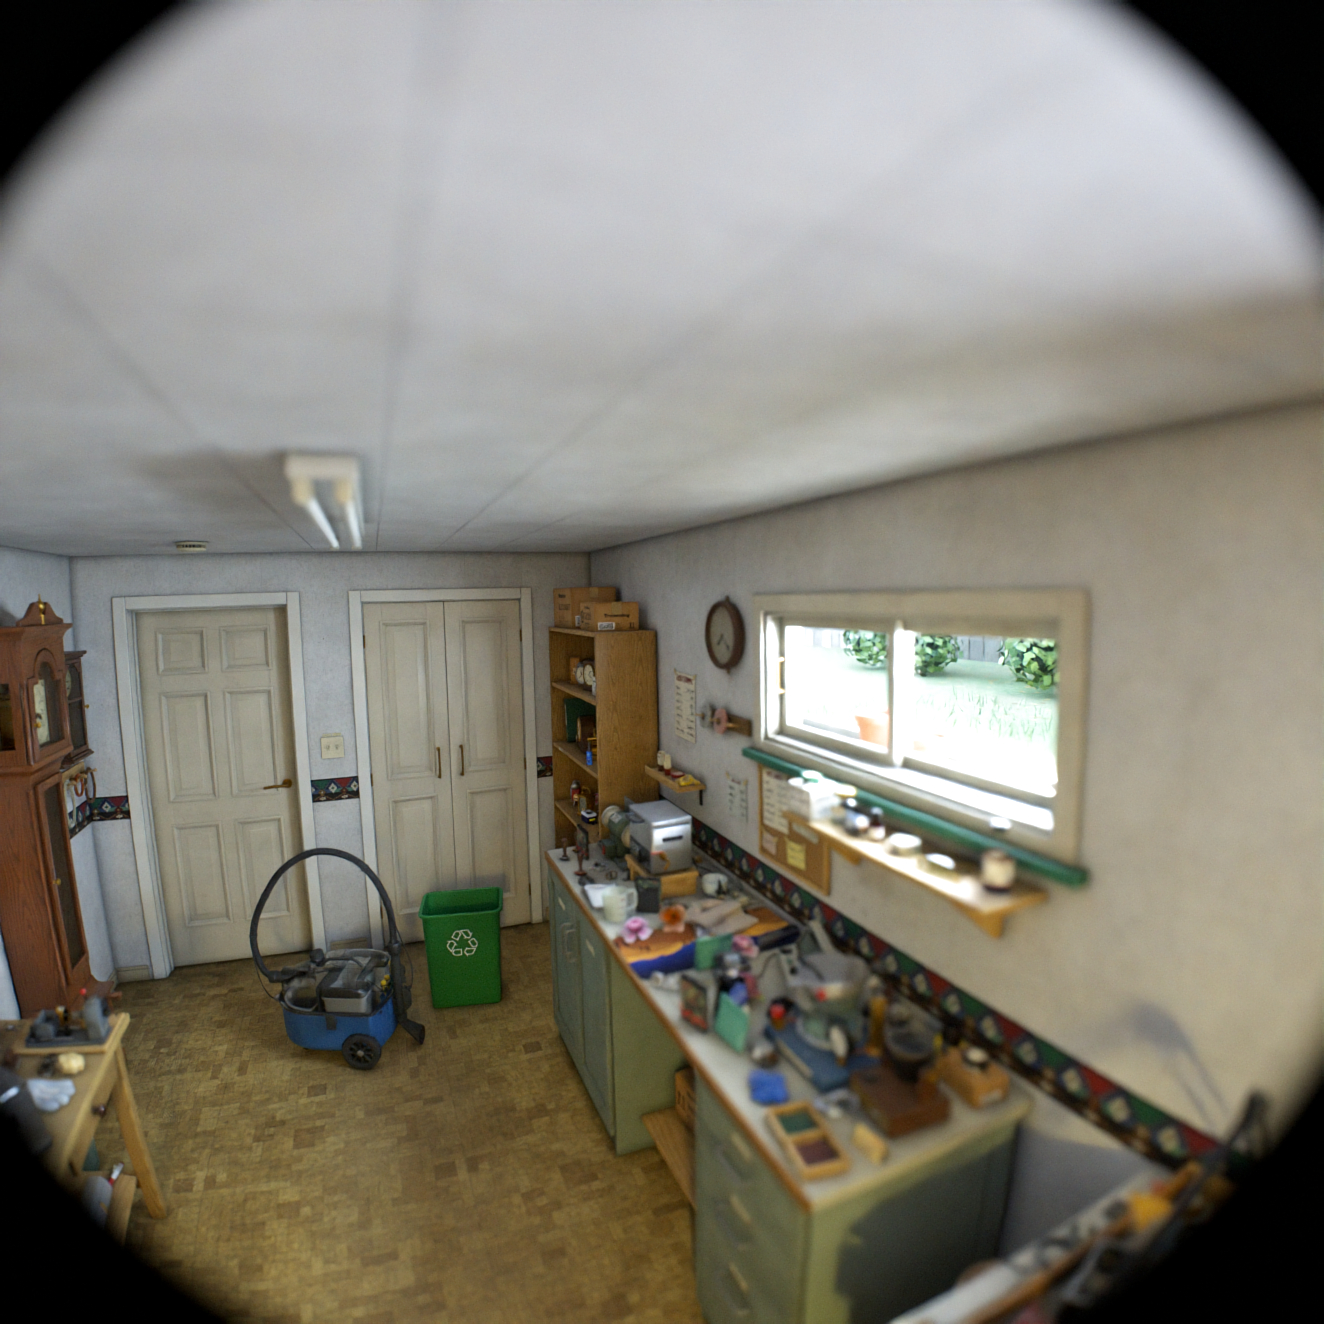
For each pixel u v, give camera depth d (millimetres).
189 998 3248
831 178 442
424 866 3940
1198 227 464
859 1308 1271
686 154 416
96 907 3202
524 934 4051
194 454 1195
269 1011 3186
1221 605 1039
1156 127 352
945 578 1610
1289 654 942
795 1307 1209
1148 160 389
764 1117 1394
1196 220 454
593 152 412
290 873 3754
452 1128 2458
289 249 508
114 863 3318
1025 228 495
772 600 2292
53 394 785
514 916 4154
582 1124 2493
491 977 3309
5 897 2228
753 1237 1365
